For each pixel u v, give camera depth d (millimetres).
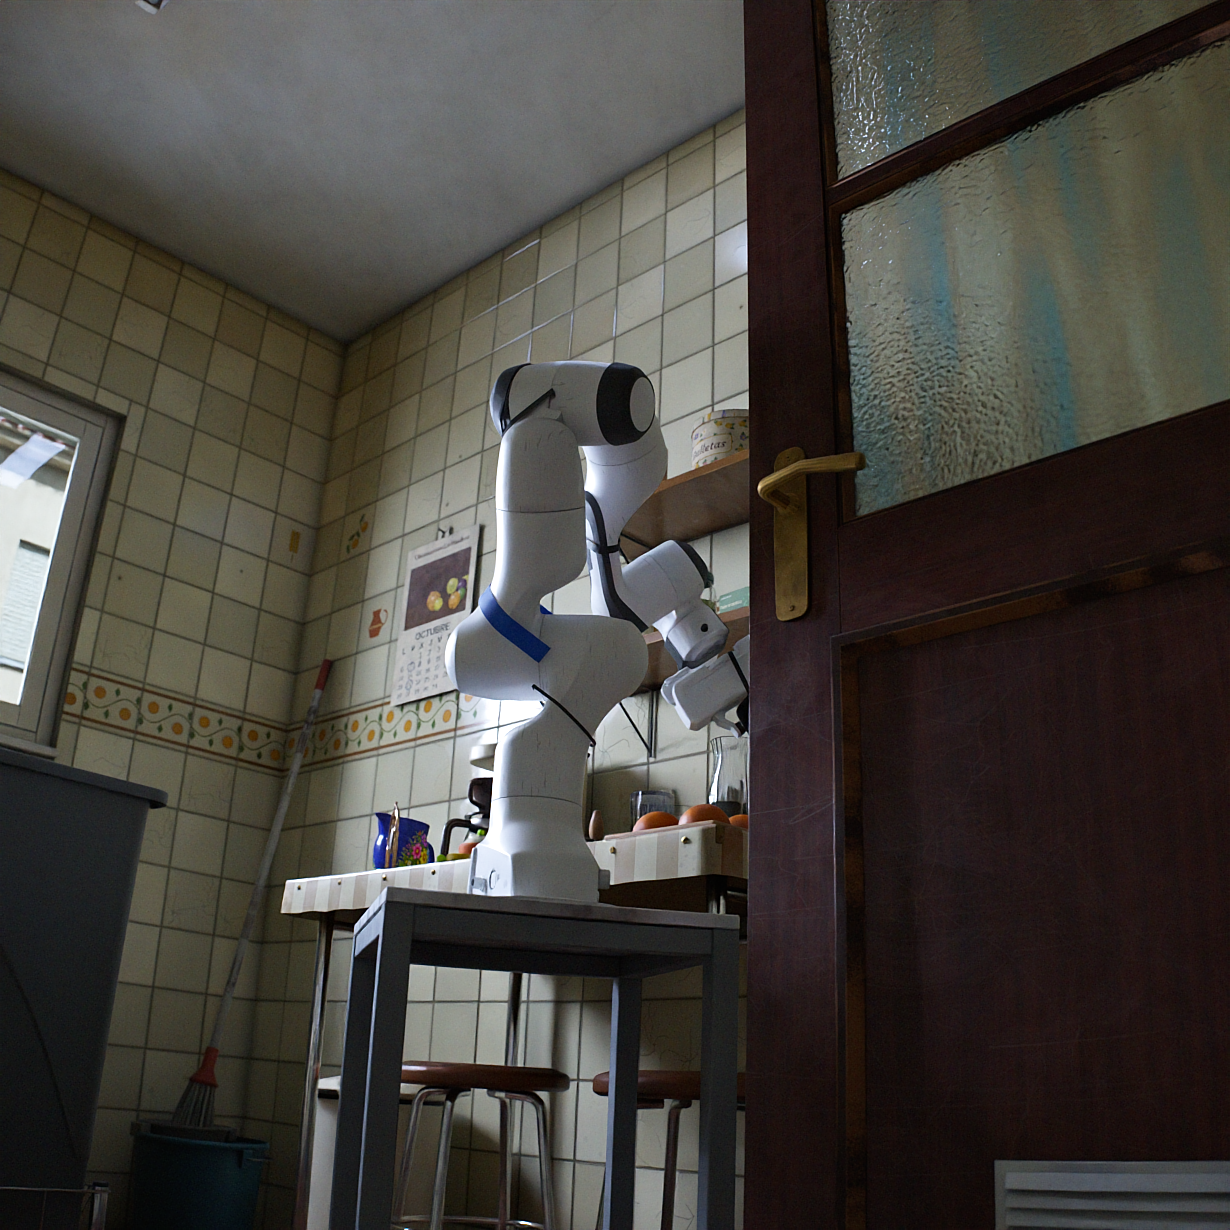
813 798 1170
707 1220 1174
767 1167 1068
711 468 2211
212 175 3077
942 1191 960
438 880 1795
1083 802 993
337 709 3179
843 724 1170
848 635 1197
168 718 3057
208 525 3285
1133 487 1040
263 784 3221
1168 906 915
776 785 1205
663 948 1269
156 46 2654
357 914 2178
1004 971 992
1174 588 996
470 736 2764
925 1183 973
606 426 1496
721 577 2389
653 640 2173
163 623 3111
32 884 1791
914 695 1142
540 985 2371
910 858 1089
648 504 2339
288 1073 2842
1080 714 1021
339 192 3141
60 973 1794
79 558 3012
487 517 2987
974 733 1086
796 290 1408
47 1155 1708
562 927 1246
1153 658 990
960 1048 995
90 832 1891
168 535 3183
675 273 2790
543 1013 2341
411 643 3018
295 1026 2880
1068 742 1020
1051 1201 890
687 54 2672
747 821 1622
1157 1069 878
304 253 3385
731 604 2142
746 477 2224
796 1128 1062
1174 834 931
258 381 3523
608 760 2442
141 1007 2801
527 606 1494
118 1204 2617
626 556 2566
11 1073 1697
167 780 3012
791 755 1204
